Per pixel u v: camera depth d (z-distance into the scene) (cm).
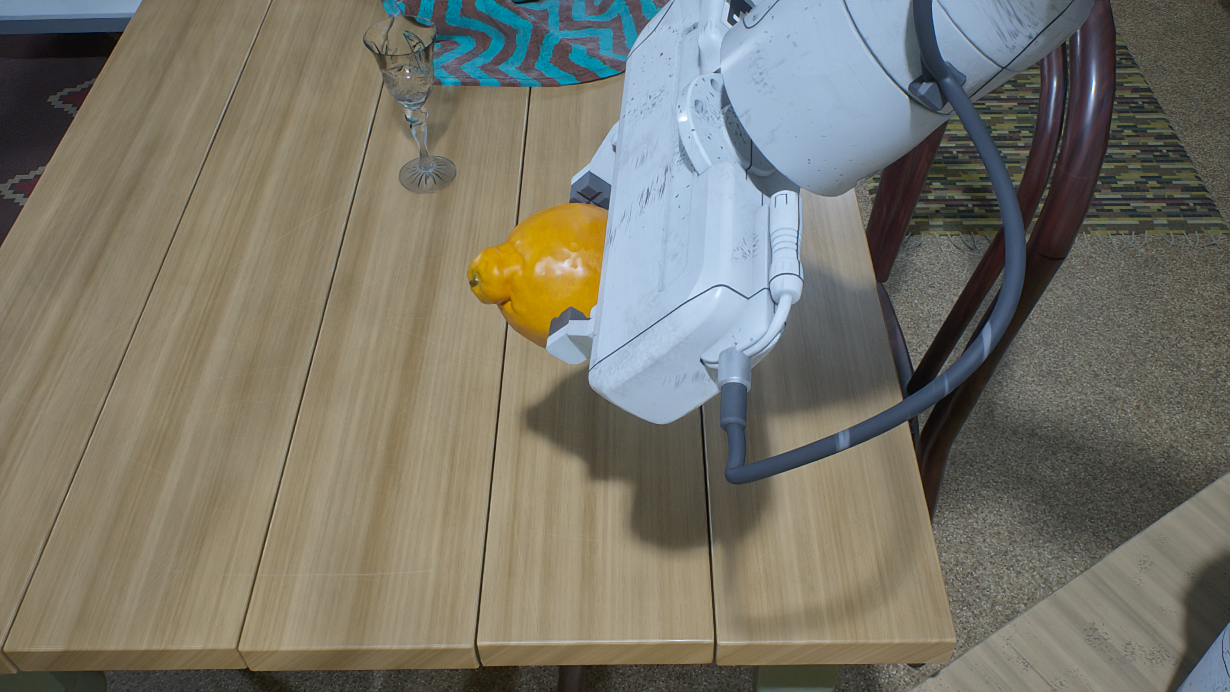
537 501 70.9
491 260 47.9
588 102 100.8
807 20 36.6
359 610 65.9
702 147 40.7
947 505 159.3
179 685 143.8
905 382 114.9
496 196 92.0
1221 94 225.5
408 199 92.0
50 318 83.6
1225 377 174.2
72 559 68.9
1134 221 199.2
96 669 66.5
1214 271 190.5
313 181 94.0
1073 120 84.4
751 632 64.2
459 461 73.3
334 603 66.3
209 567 68.2
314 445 74.5
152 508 71.4
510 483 71.9
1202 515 79.7
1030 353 178.8
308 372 79.5
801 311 81.8
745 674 142.5
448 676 143.5
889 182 122.4
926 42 33.2
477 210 90.8
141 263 87.6
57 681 78.0
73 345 81.6
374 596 66.5
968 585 150.4
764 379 77.4
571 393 77.0
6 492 72.6
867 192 207.6
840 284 83.6
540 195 91.9
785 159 38.6
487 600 66.1
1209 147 213.8
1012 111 222.8
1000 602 148.5
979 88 36.1
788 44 37.0
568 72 102.4
